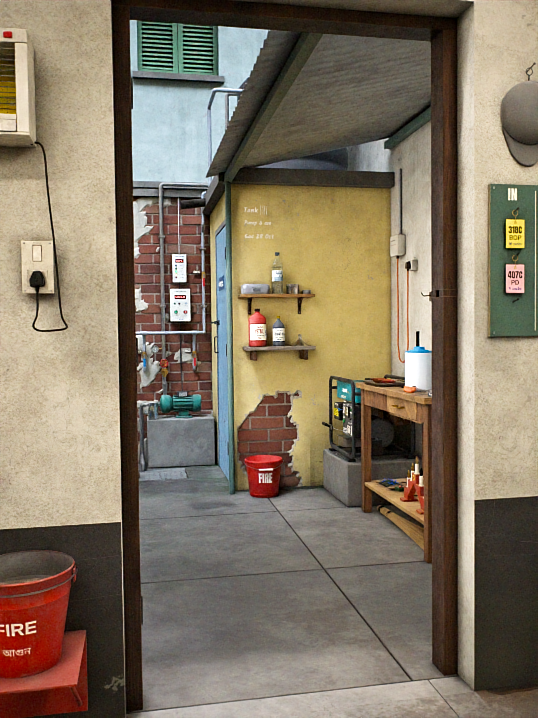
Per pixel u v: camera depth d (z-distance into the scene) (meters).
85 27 1.847
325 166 5.217
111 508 1.907
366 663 2.325
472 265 2.095
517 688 2.148
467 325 2.134
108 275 1.882
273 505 4.470
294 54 2.591
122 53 1.973
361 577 3.135
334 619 2.682
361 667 2.298
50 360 1.862
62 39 1.837
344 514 4.213
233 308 4.818
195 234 6.052
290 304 4.893
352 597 2.901
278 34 2.473
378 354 5.031
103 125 1.865
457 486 2.223
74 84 1.847
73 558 1.892
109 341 1.889
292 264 4.885
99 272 1.877
